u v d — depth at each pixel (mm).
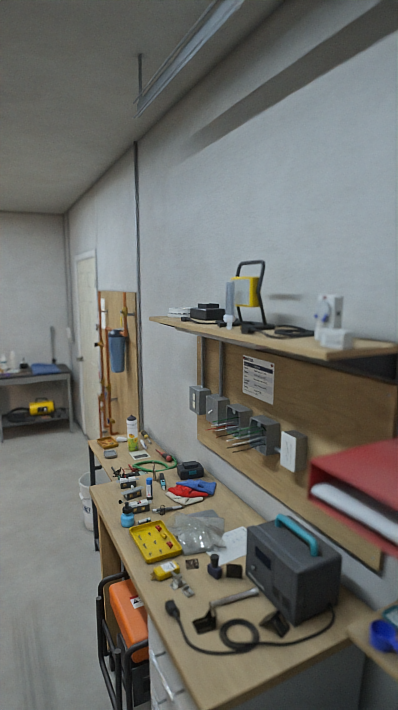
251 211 1501
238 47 1483
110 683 1665
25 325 5143
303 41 1184
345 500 765
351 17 1020
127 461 2337
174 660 979
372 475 752
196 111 1815
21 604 2272
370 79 991
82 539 2894
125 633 1556
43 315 5223
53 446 4588
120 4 1253
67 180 3476
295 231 1295
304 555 1102
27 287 5084
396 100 934
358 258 1080
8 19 1309
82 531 2990
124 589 1746
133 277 2807
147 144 2385
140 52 1535
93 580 2481
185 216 2002
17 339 5125
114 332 2915
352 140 1061
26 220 4958
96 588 2413
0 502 3377
